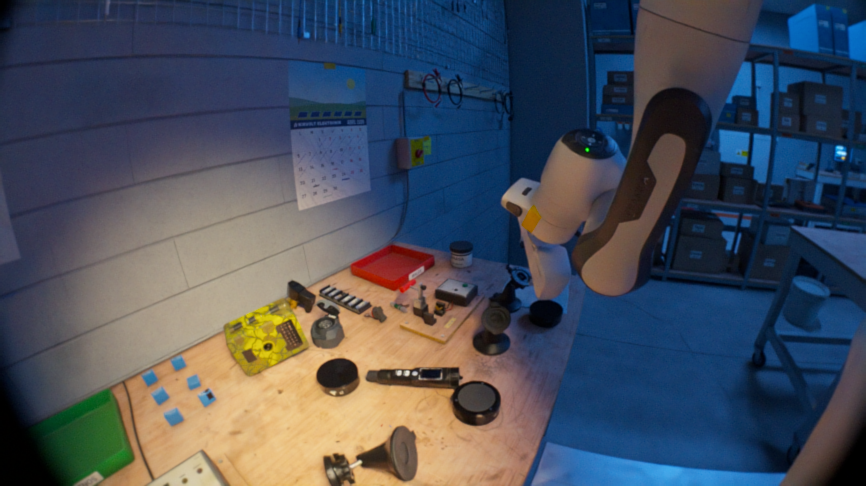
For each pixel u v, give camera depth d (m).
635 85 0.233
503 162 2.208
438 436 0.372
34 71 0.203
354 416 0.405
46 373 0.217
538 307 0.654
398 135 1.144
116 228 0.381
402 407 0.430
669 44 0.182
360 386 0.473
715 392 0.938
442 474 0.307
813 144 2.151
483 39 1.713
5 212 0.185
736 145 2.517
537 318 0.622
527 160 2.278
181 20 0.432
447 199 1.525
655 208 0.233
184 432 0.302
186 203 0.516
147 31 0.376
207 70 0.514
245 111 0.618
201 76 0.505
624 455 0.803
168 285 0.479
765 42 2.250
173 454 0.256
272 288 0.727
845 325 0.879
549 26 1.921
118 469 0.188
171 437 0.283
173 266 0.491
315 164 0.826
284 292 0.761
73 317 0.289
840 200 1.071
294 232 0.785
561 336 0.584
